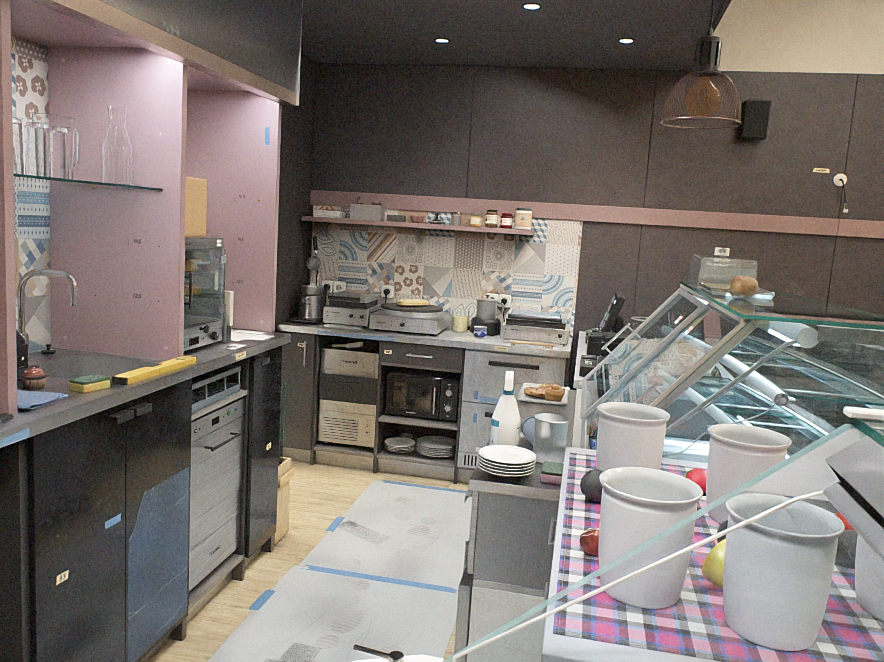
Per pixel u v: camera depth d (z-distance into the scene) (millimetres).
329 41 4318
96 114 2540
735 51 4424
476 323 4685
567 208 4715
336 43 4357
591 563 1260
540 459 2185
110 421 2159
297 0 3117
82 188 2586
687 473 1667
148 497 2390
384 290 4957
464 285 4918
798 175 4438
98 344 2649
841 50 4310
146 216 2549
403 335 4490
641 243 4668
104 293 2619
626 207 4642
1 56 1717
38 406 1926
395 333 4549
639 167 4614
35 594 1915
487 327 4664
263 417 3220
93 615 2161
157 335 2597
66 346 2677
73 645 2083
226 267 3357
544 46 4122
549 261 4786
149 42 2162
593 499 1527
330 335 4569
